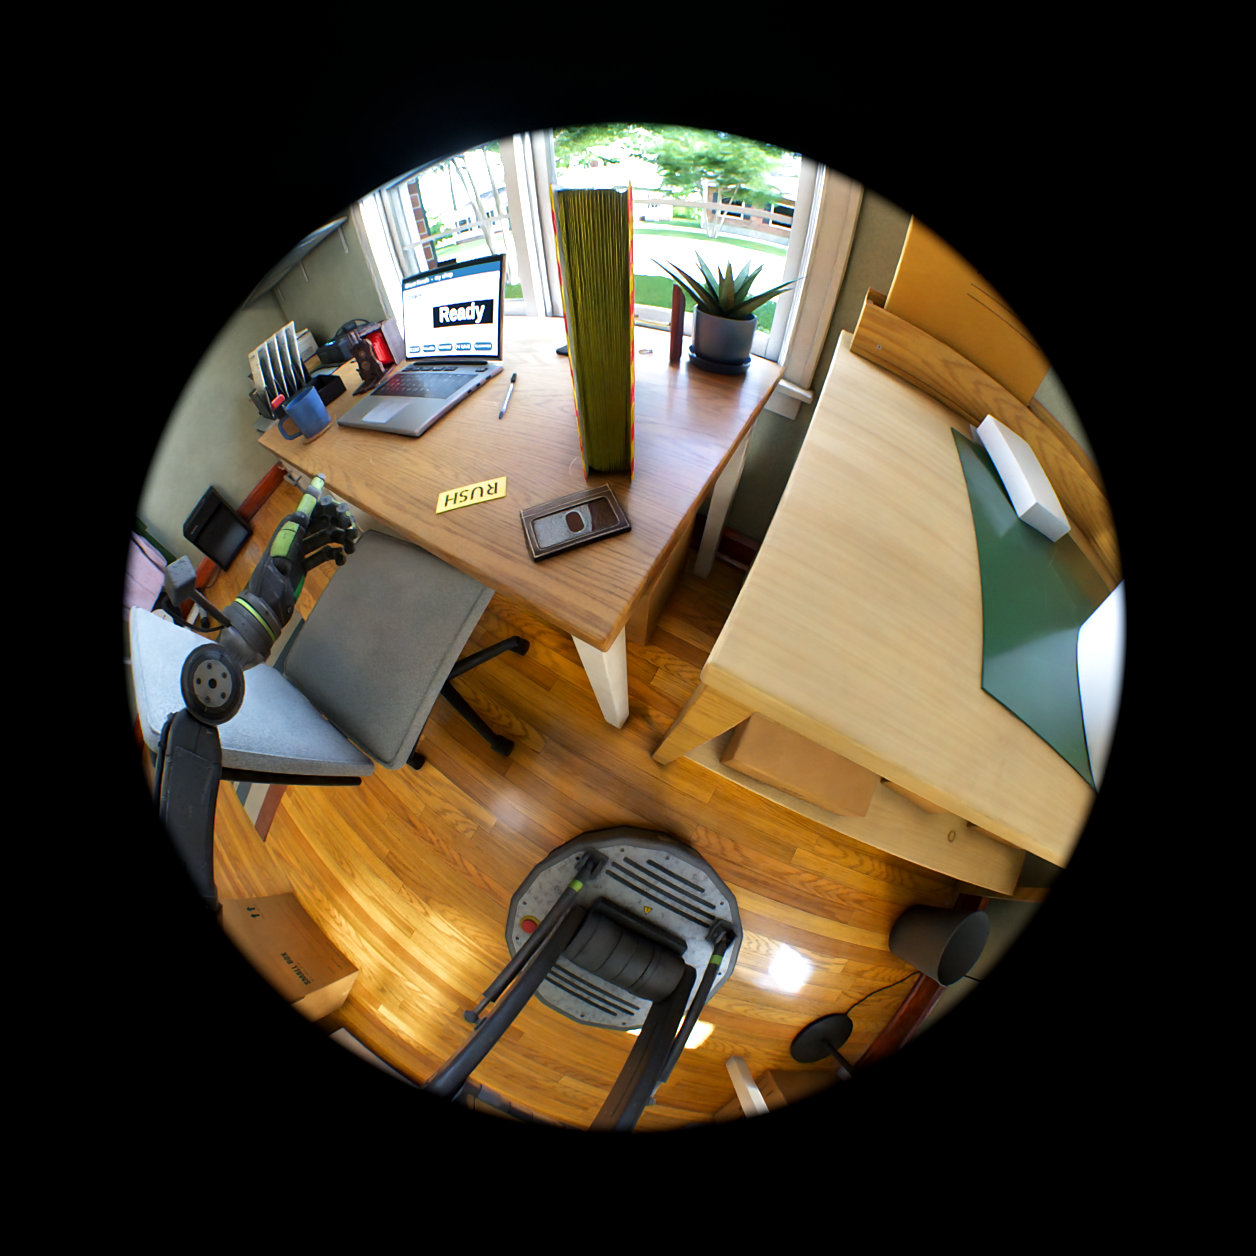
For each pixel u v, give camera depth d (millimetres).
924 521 213
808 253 335
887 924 674
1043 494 195
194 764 119
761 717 607
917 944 511
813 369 531
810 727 166
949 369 271
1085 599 181
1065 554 208
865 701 160
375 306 816
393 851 827
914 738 149
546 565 340
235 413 1045
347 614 638
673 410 447
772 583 189
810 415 640
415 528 370
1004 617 174
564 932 479
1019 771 129
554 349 558
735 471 752
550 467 399
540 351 557
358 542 734
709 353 471
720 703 266
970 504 226
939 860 521
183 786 103
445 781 930
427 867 815
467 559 347
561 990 502
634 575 333
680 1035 336
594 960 456
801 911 744
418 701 576
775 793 638
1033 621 172
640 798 915
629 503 370
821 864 800
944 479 239
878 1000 534
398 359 612
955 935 493
